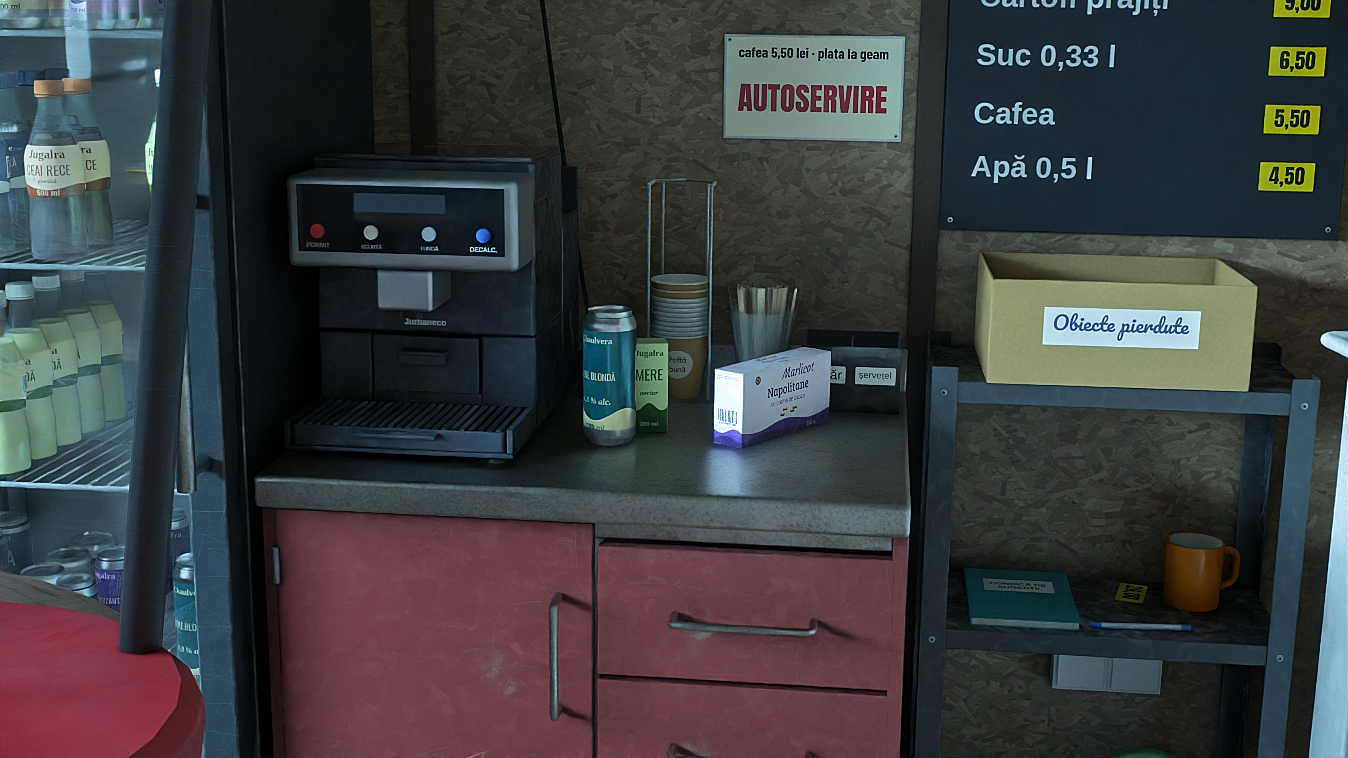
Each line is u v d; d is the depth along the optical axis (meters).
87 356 2.234
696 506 1.873
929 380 2.484
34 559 2.573
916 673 2.587
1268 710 2.273
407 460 2.000
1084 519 2.517
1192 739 2.572
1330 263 2.391
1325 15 2.305
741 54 2.423
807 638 1.918
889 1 2.386
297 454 2.021
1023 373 2.213
